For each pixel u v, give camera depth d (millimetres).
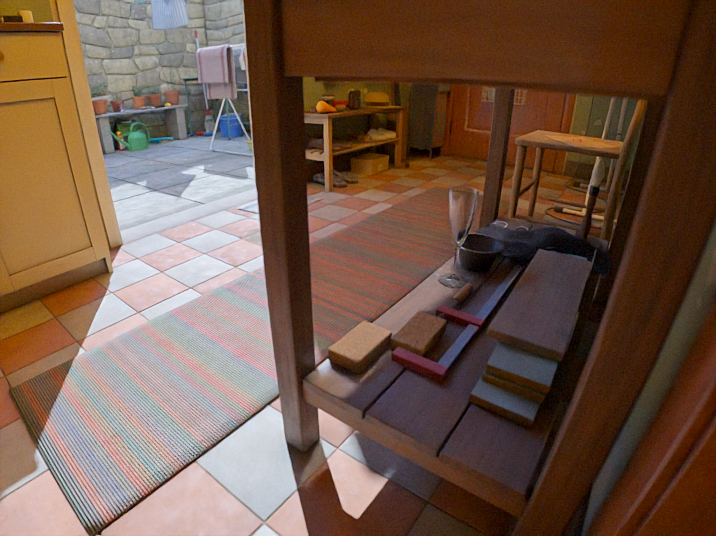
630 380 321
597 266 993
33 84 1035
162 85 4464
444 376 638
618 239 1124
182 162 3283
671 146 247
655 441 275
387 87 3000
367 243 1646
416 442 536
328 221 1902
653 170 260
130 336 1061
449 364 660
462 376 649
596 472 373
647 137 982
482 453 509
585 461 377
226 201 2200
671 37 234
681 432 238
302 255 577
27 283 1173
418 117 3106
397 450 578
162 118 4599
